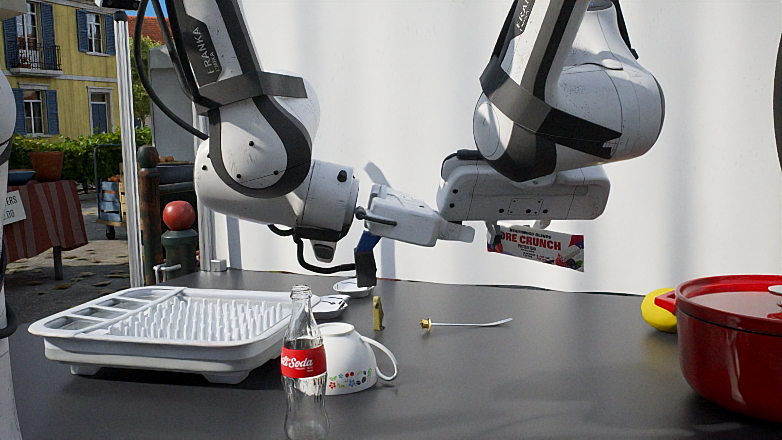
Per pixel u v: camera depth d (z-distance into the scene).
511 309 1.436
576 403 0.953
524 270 1.638
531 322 1.341
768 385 0.842
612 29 0.710
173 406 0.967
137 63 0.812
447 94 1.630
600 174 0.862
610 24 0.711
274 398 0.989
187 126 0.883
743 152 1.433
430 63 1.635
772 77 1.397
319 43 1.736
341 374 0.998
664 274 1.512
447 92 1.629
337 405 0.961
